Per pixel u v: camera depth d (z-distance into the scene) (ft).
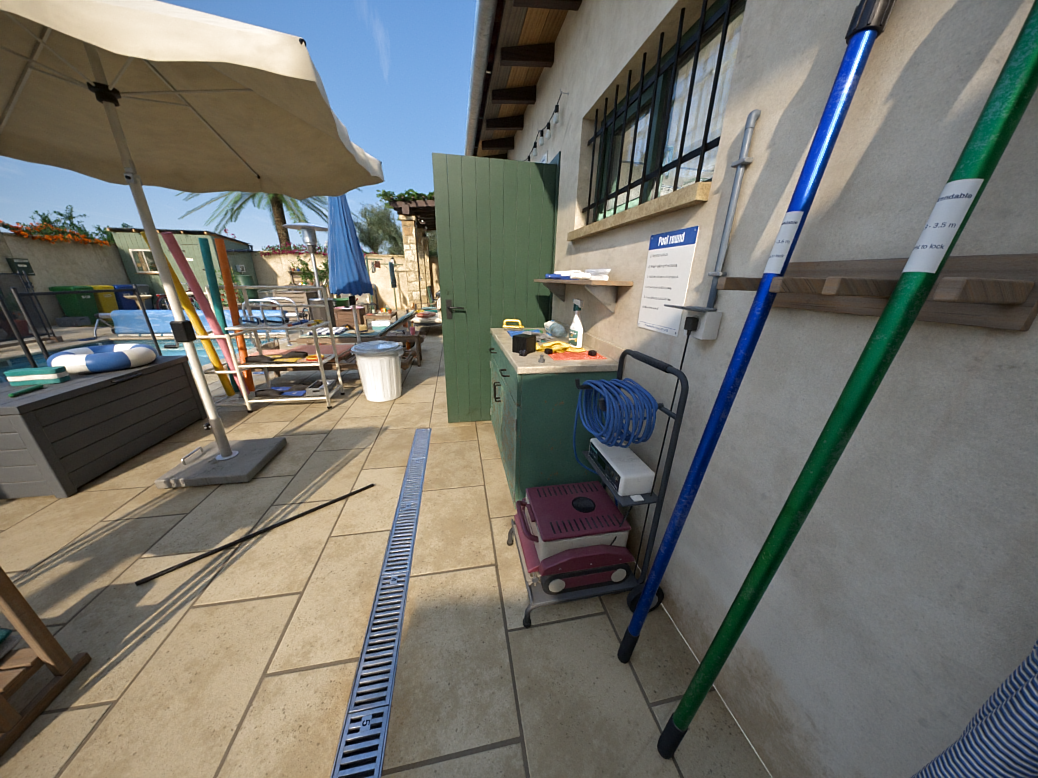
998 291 1.308
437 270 40.499
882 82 1.836
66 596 4.089
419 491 6.360
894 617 1.900
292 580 4.432
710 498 3.322
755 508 2.808
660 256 3.928
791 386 2.454
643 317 4.350
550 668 3.501
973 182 1.354
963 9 1.521
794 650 2.510
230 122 6.370
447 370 8.742
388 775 2.703
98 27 2.699
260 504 5.875
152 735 2.882
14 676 2.882
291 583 4.388
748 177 2.721
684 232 3.499
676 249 3.639
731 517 3.068
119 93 4.755
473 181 7.300
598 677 3.431
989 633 1.541
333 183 7.842
